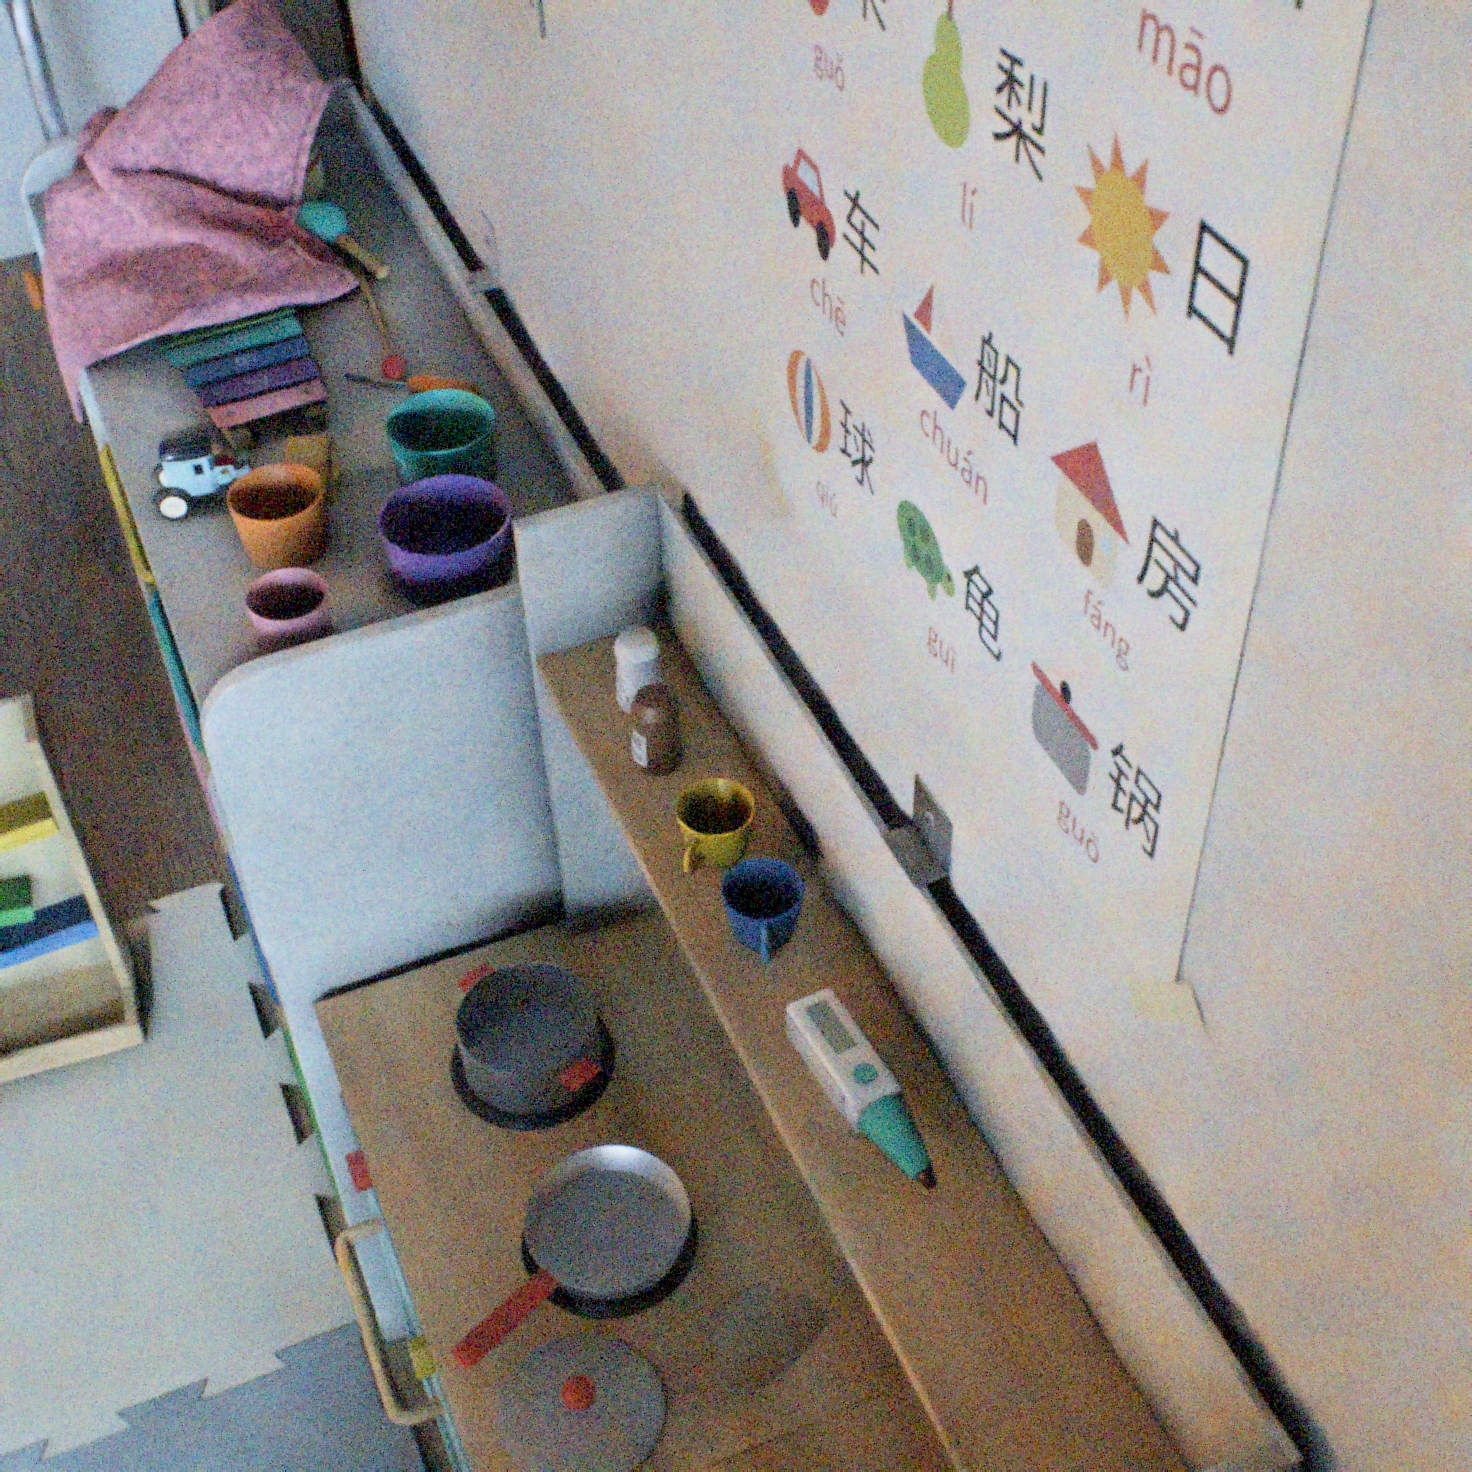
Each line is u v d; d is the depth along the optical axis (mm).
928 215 831
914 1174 1023
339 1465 1780
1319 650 656
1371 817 657
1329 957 709
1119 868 847
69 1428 1813
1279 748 698
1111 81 669
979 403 839
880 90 839
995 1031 995
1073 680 834
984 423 841
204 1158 2014
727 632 1232
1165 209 661
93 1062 2102
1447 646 591
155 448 1539
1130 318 703
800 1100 1081
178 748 2447
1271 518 659
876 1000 1127
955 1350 974
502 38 1390
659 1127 1418
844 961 1148
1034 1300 992
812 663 1158
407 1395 1837
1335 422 610
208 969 2187
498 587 1401
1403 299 563
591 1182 1381
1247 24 590
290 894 1438
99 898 2036
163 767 2425
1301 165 586
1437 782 616
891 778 1089
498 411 1561
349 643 1312
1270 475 650
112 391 1595
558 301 1462
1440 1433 736
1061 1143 955
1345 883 684
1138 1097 904
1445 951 640
